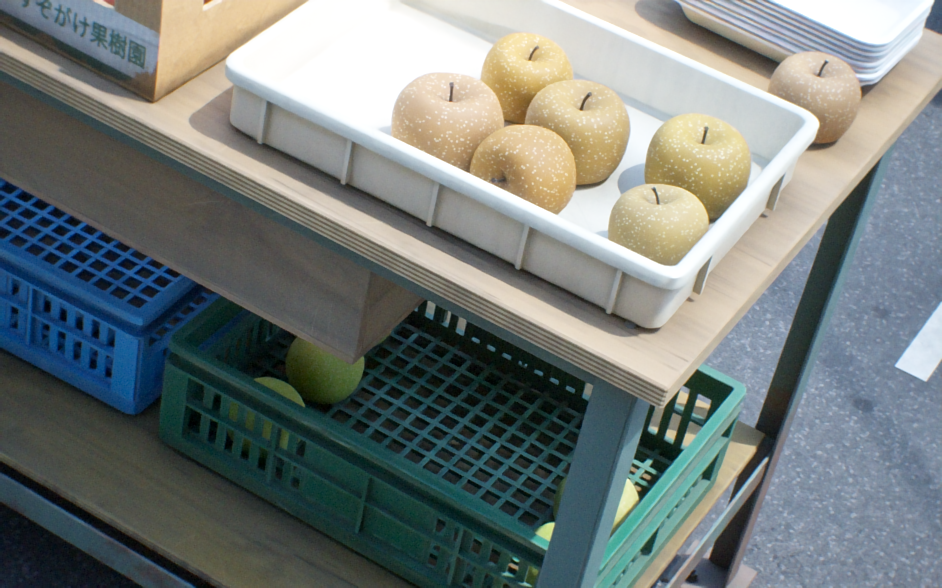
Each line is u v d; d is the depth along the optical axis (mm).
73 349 2302
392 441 2330
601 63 1938
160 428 2267
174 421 2245
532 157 1705
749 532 2559
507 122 1879
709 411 2322
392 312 1915
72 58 1849
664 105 1926
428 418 2363
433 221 1738
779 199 1872
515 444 2377
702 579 2607
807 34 1999
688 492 2310
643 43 1906
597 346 1667
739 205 1731
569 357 1678
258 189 1767
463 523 2092
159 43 1783
